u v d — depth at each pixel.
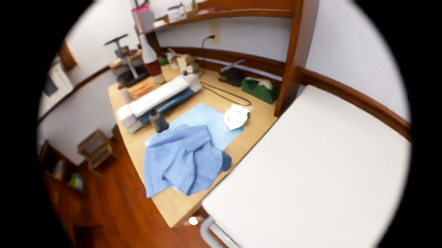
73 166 1.153
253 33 0.435
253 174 0.189
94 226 0.787
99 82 1.101
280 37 0.377
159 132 0.395
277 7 0.280
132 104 0.408
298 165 0.190
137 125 0.408
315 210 0.143
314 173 0.177
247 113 0.392
